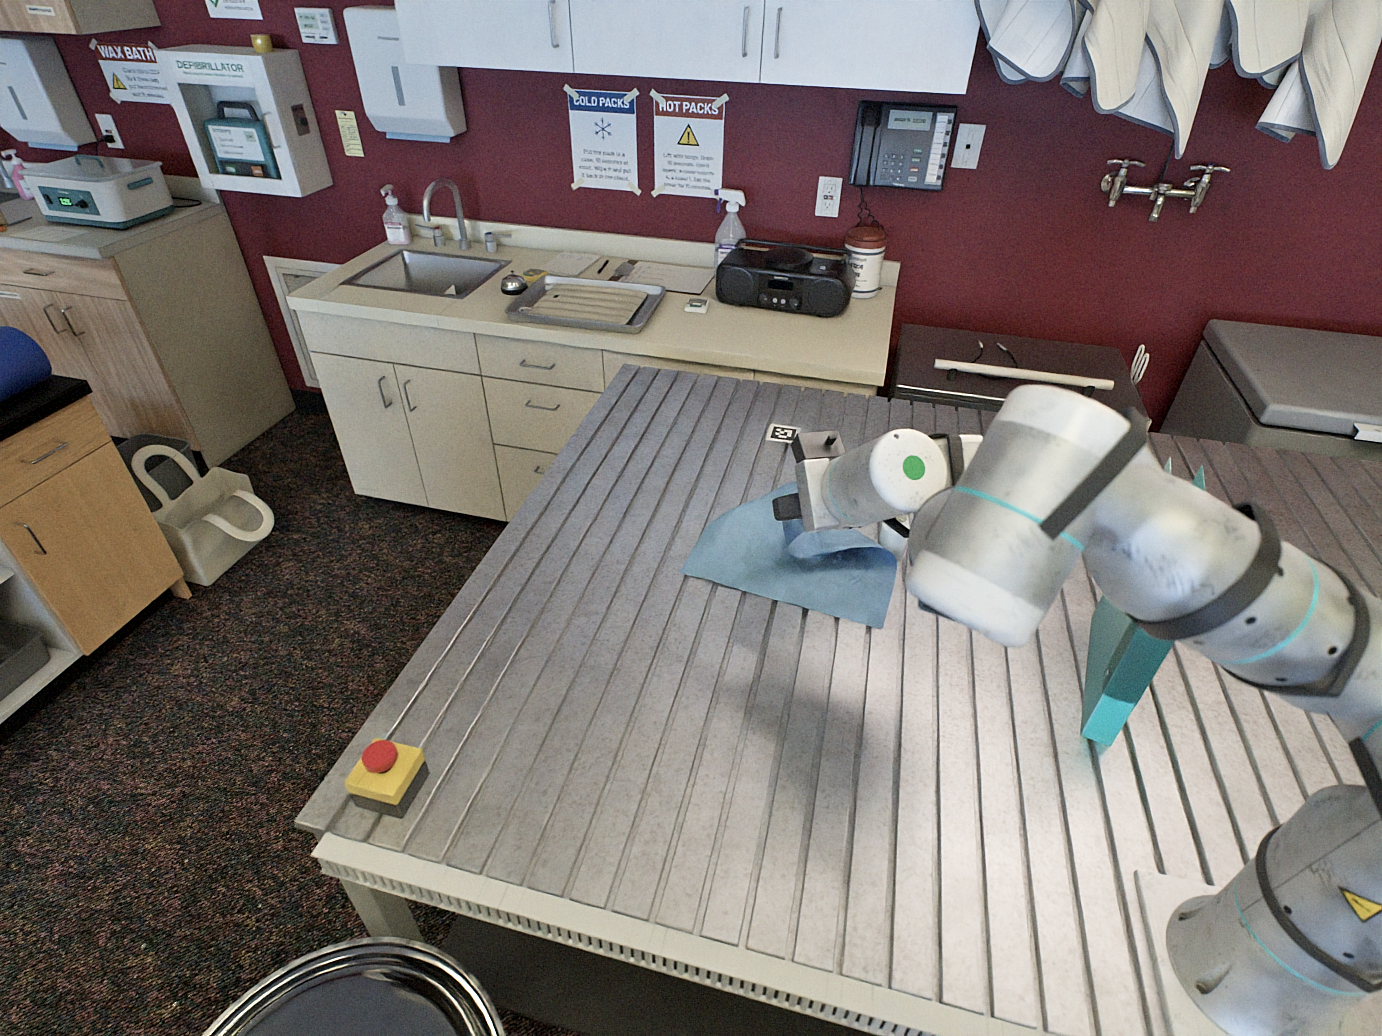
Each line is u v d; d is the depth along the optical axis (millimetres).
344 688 2175
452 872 882
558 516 1416
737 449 1610
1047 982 794
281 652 2280
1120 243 2179
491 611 1217
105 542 2122
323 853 898
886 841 915
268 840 1810
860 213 2267
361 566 2592
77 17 2277
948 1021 767
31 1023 1503
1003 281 2324
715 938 826
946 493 672
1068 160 2091
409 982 983
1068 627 1215
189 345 2843
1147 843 917
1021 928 837
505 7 1931
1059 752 1018
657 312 2213
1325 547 1370
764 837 930
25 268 2619
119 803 1882
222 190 2859
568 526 1393
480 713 1061
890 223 2309
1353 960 640
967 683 1111
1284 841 680
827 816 940
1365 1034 760
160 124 2760
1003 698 1090
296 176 2548
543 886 867
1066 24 1531
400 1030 940
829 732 1040
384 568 2585
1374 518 1441
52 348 2828
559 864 888
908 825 932
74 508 2020
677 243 2499
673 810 944
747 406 1754
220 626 2362
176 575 2372
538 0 1902
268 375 3246
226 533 2533
